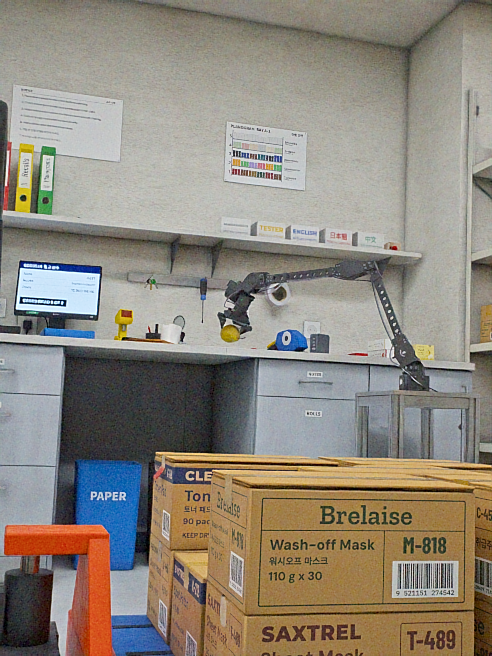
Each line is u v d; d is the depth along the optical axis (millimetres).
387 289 4292
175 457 1906
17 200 3573
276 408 3333
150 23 4056
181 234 3782
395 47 4426
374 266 3237
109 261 3900
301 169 4209
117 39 4003
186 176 4041
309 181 4221
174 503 1849
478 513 1480
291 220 4175
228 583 1381
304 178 4209
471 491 1399
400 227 4344
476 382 3770
